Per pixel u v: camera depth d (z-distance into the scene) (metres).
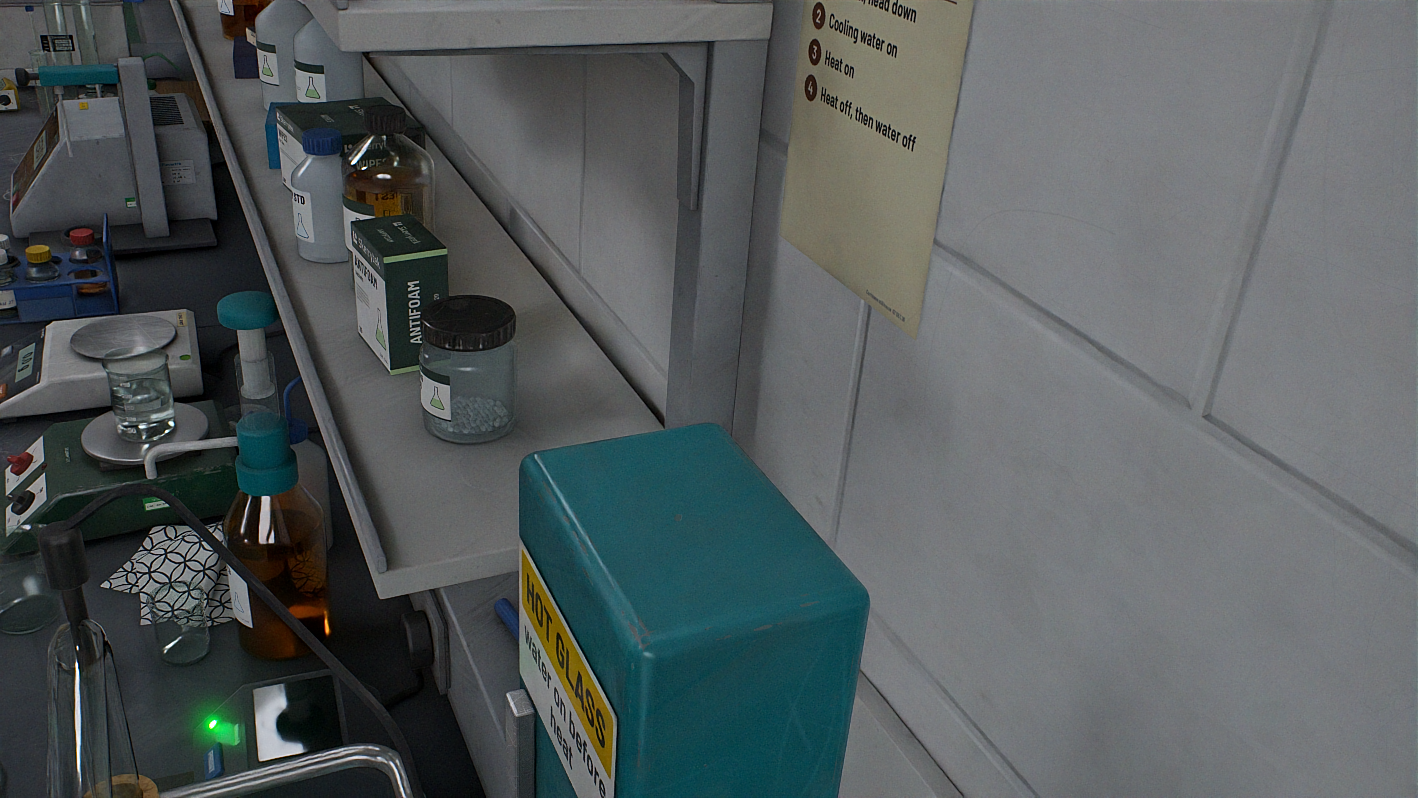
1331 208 0.394
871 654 0.711
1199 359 0.454
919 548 0.647
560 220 1.123
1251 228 0.424
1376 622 0.401
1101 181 0.486
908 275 0.618
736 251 0.738
